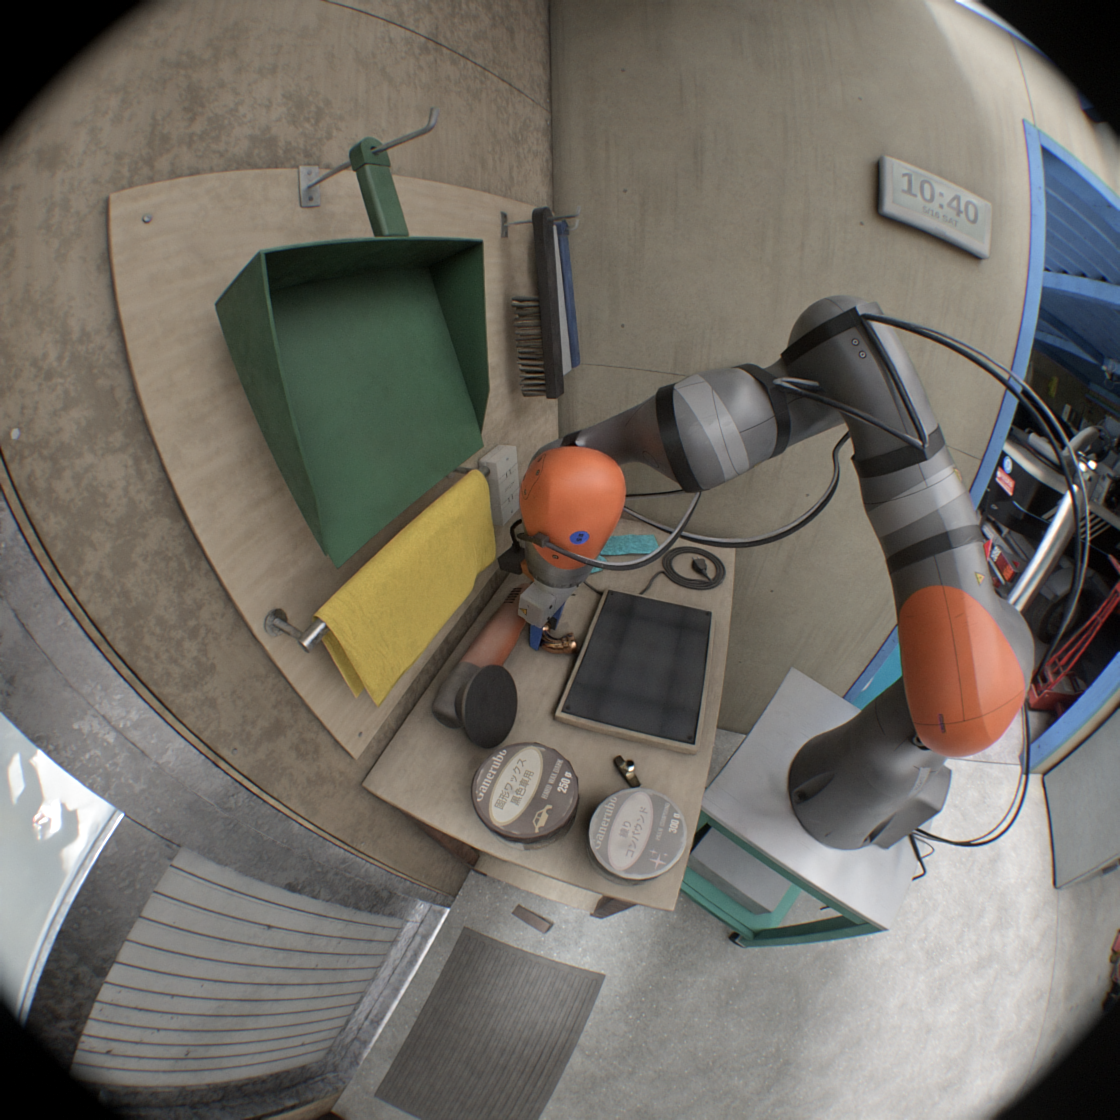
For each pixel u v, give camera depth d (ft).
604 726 1.879
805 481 2.612
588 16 0.890
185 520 0.775
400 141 0.563
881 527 1.230
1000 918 1.619
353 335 0.934
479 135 1.193
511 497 2.300
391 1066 1.577
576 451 1.492
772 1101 1.039
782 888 2.383
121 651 0.618
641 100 1.348
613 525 1.591
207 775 0.882
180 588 0.790
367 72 0.555
